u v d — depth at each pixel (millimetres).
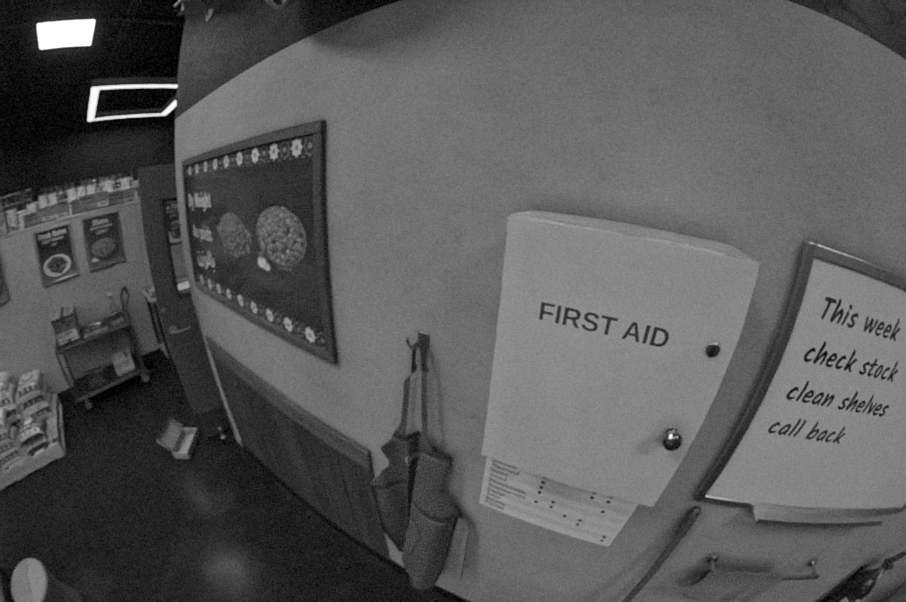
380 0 578
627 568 671
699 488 517
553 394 484
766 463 421
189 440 1962
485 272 653
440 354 769
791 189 329
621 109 445
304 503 1696
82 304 1988
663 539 594
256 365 1358
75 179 2953
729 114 355
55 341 1687
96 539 845
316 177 794
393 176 697
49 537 584
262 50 811
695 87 370
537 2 442
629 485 455
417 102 617
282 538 1435
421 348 757
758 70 299
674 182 437
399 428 856
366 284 827
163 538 1132
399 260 752
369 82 657
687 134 403
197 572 1034
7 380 1003
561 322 448
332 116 736
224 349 1563
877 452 240
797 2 197
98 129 3091
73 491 1028
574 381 461
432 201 667
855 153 232
